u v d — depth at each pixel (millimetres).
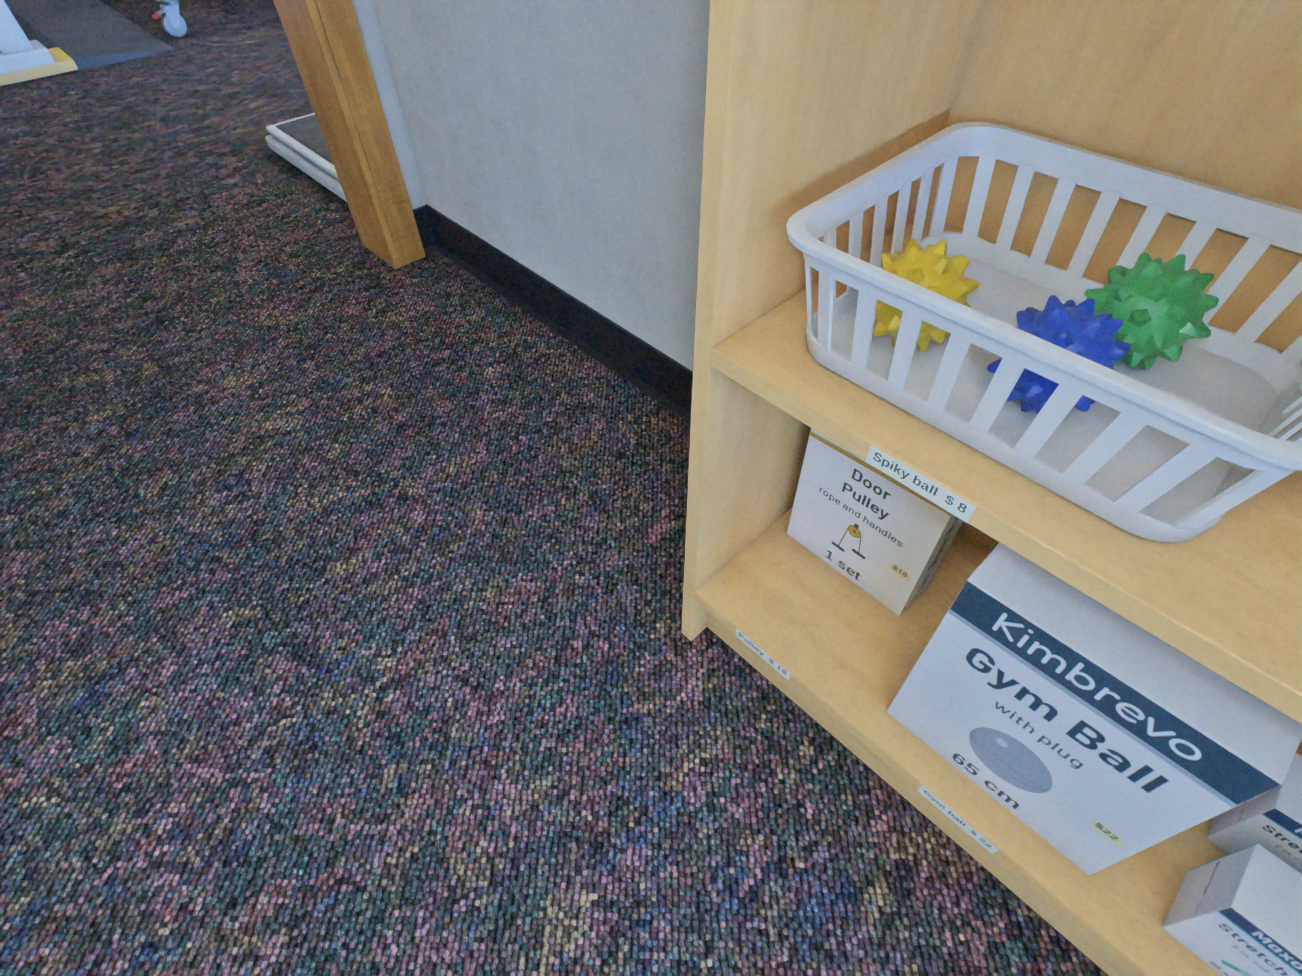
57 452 1104
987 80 551
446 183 1327
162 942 664
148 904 685
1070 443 440
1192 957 550
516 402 1173
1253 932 493
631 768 764
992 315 533
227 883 696
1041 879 586
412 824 729
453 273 1446
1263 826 556
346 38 1166
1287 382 464
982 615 510
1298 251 446
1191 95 469
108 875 703
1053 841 597
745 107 401
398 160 1349
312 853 712
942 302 381
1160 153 497
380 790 752
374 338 1298
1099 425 450
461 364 1243
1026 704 528
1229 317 519
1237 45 441
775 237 498
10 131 1944
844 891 683
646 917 671
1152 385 476
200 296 1396
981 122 542
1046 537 397
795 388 486
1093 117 514
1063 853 596
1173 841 605
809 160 476
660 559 952
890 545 701
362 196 1371
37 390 1206
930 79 532
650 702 814
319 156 1672
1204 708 437
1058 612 484
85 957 658
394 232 1411
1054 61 513
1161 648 465
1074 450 436
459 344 1283
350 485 1050
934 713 623
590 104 913
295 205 1651
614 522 996
